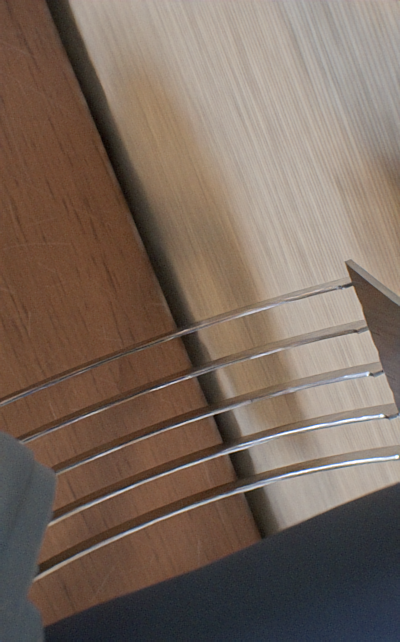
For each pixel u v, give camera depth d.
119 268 0.402
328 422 0.191
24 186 0.389
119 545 0.406
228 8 0.245
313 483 0.351
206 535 0.418
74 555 0.199
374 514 0.086
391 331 0.162
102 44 0.374
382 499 0.088
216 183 0.313
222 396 0.430
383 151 0.200
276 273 0.294
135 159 0.400
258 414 0.384
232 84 0.264
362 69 0.195
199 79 0.287
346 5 0.190
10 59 0.386
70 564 0.400
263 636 0.078
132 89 0.360
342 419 0.190
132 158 0.404
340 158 0.221
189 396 0.414
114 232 0.401
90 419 0.400
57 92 0.392
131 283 0.404
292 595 0.080
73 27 0.406
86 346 0.399
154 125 0.353
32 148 0.389
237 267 0.329
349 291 0.247
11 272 0.388
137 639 0.081
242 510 0.423
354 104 0.204
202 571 0.088
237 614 0.080
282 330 0.312
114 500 0.405
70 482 0.399
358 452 0.195
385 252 0.219
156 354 0.409
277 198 0.268
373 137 0.202
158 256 0.434
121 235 0.402
